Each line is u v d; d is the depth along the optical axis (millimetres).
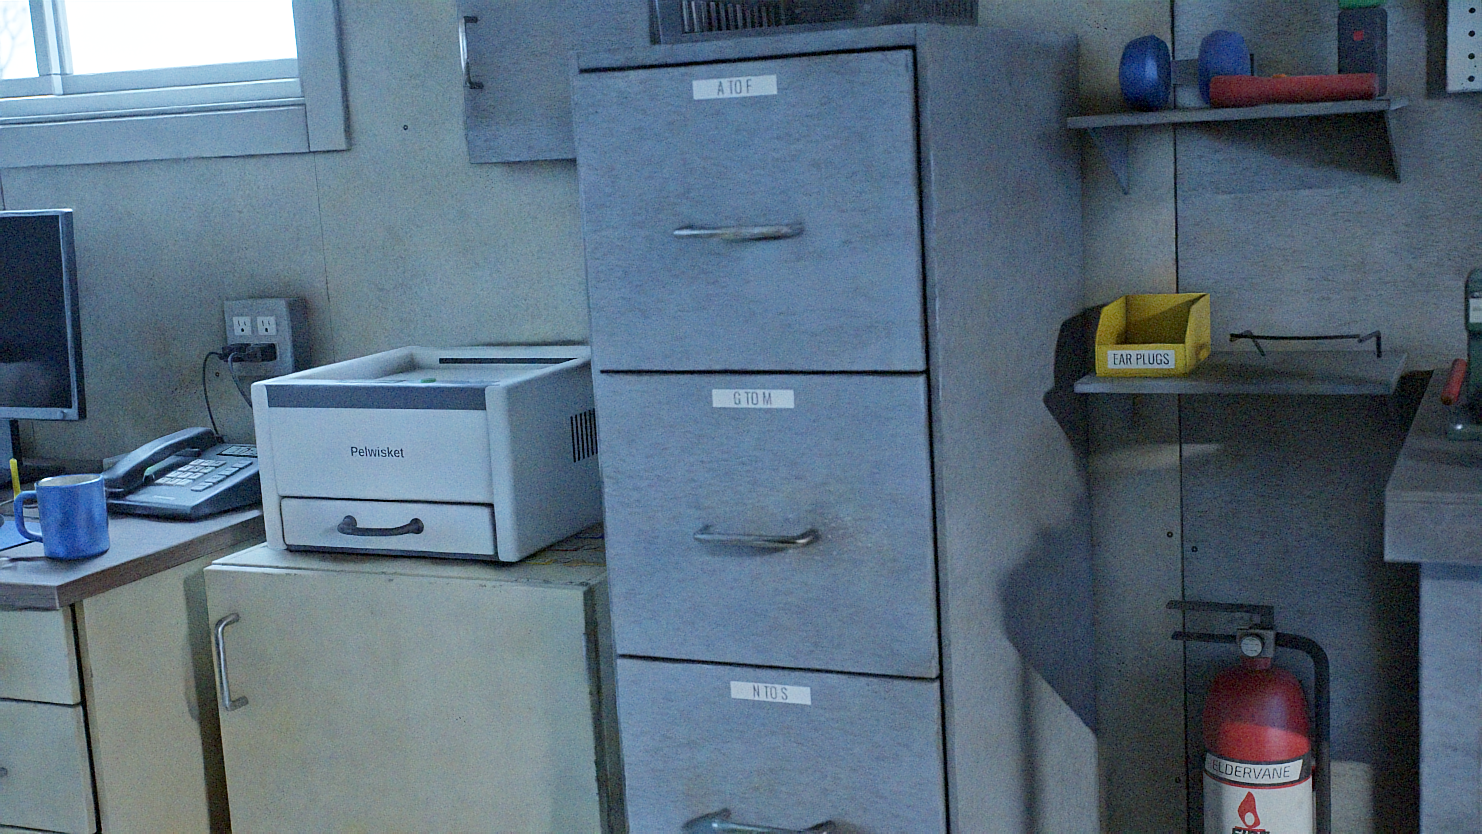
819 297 1773
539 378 2217
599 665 2099
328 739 2255
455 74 2620
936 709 1801
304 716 2265
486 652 2134
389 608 2181
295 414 2272
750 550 1854
